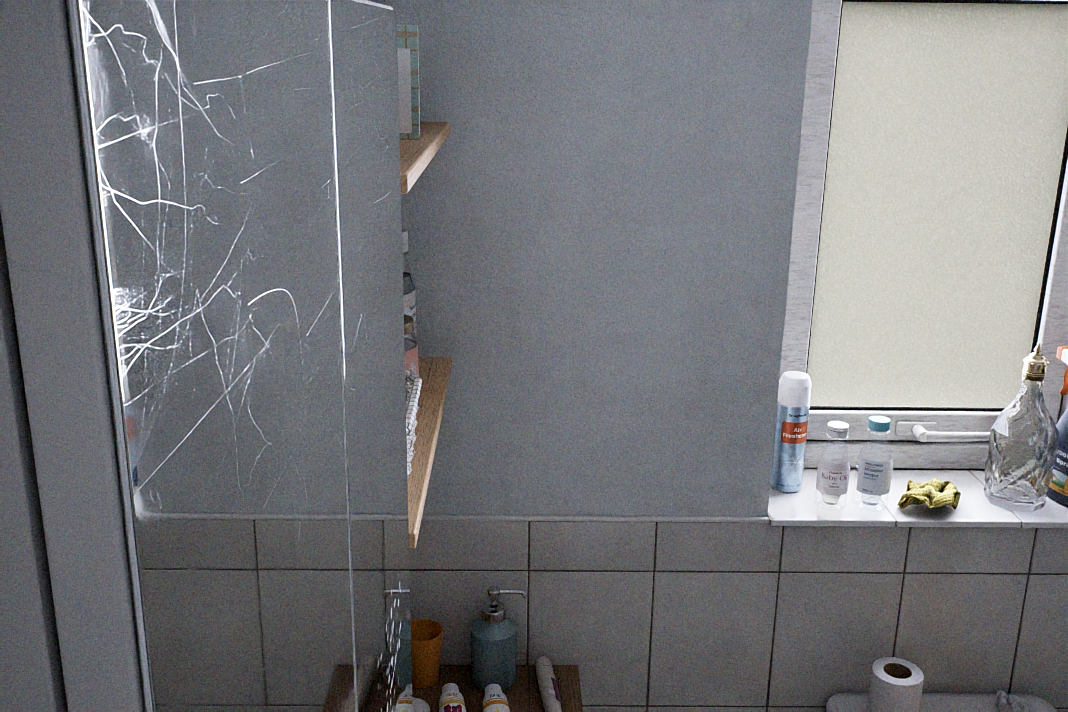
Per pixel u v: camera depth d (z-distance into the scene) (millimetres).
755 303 1559
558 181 1502
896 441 1848
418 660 1635
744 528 1658
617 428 1614
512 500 1647
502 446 1620
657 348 1577
